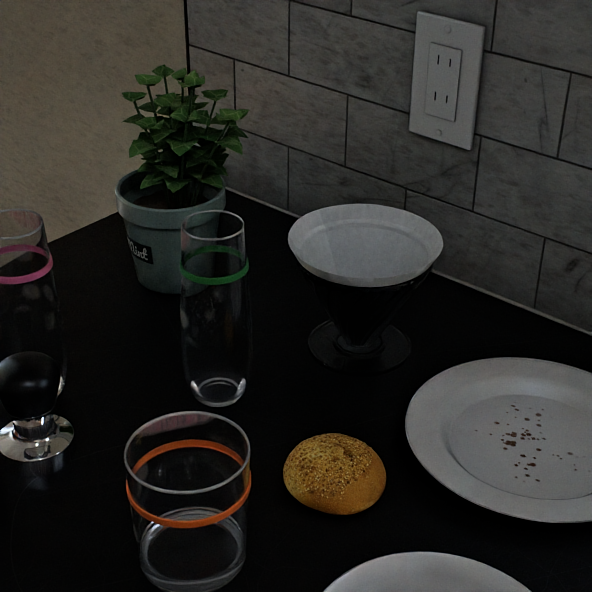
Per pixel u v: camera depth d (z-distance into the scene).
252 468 0.828
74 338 0.977
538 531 0.774
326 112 1.094
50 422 0.820
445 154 1.016
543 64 0.914
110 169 1.388
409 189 1.065
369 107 1.054
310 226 0.948
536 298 1.017
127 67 1.283
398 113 1.033
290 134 1.140
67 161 1.444
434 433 0.838
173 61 1.226
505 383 0.901
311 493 0.776
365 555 0.752
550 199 0.961
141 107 1.017
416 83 0.998
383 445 0.853
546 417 0.875
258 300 1.035
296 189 1.167
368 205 0.965
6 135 1.516
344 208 0.964
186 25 1.176
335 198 1.134
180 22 1.192
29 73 1.419
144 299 1.035
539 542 0.765
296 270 1.085
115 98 1.322
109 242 1.130
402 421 0.879
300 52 1.084
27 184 1.532
